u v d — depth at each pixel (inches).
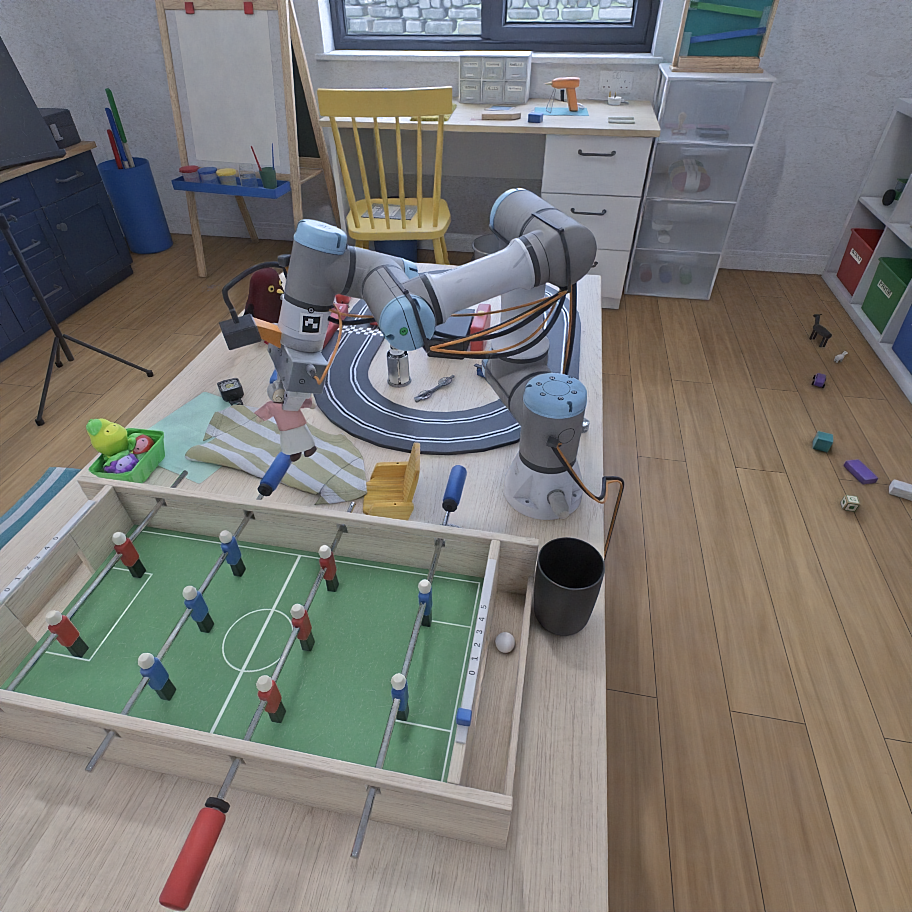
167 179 128.23
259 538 32.43
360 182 108.37
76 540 29.78
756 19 85.64
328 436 41.92
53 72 112.24
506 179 114.49
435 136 110.09
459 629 28.39
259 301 48.89
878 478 69.29
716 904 38.25
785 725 47.12
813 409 80.02
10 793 24.06
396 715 22.78
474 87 99.06
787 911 37.93
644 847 40.76
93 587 27.58
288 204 126.52
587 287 60.70
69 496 37.56
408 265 29.70
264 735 24.58
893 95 94.59
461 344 48.89
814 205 106.99
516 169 111.06
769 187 106.52
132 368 90.27
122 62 114.35
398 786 20.08
